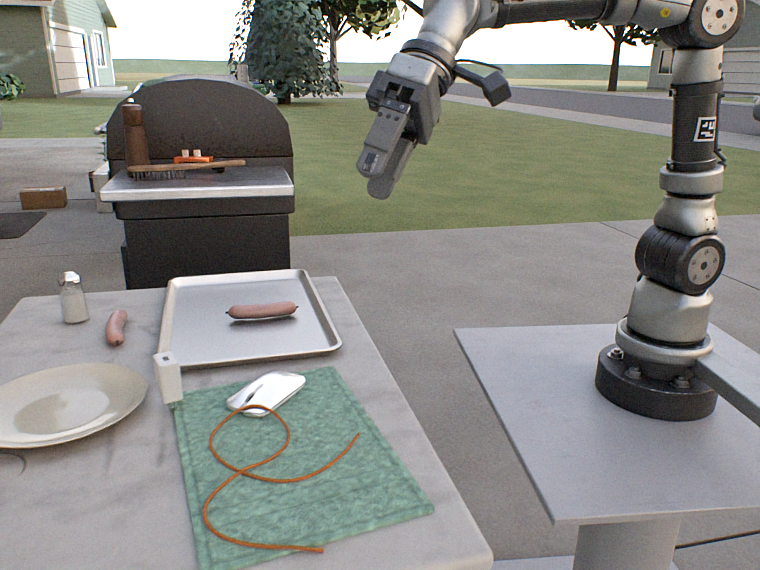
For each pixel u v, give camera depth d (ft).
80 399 2.546
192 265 5.554
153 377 2.775
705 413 2.789
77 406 2.494
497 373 3.179
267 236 5.627
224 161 4.805
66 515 1.923
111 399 2.546
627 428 2.708
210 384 2.722
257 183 4.582
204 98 5.103
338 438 2.315
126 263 5.454
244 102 5.187
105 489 2.042
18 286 10.236
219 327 3.300
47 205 15.646
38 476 2.101
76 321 3.311
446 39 2.140
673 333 2.733
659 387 2.761
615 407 2.876
